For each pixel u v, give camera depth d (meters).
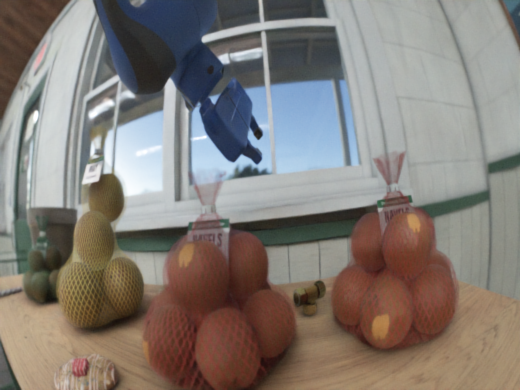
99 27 0.855
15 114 1.005
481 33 0.367
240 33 0.735
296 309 0.366
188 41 0.231
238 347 0.163
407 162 0.581
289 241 0.585
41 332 0.157
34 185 0.780
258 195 0.644
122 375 0.167
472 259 0.507
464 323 0.146
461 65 0.566
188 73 0.304
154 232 0.651
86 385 0.113
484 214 0.508
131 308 0.318
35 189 0.786
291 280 0.588
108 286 0.296
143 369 0.191
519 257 0.274
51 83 0.836
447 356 0.122
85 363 0.136
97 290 0.265
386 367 0.161
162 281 0.626
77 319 0.210
